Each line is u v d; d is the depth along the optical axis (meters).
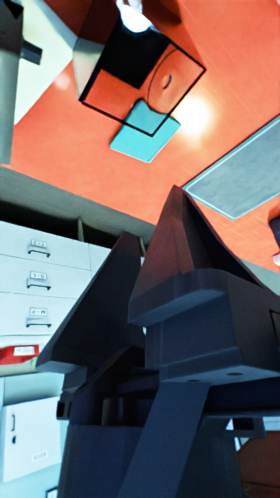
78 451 0.073
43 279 1.464
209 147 0.395
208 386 0.064
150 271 0.076
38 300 1.392
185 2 0.236
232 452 0.077
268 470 0.113
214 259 0.108
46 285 1.463
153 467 0.058
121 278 0.147
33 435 1.426
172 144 0.377
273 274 1.696
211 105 0.333
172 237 0.080
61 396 0.154
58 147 0.346
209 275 0.055
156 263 0.076
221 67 0.293
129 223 2.203
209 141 0.385
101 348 0.128
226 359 0.050
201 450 0.070
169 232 0.086
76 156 0.364
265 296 0.062
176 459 0.058
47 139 0.332
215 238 0.110
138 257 0.159
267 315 0.059
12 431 1.370
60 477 0.077
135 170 0.409
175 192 0.122
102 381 0.086
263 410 0.059
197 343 0.056
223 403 0.073
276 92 0.333
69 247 1.695
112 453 0.068
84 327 0.126
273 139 0.400
